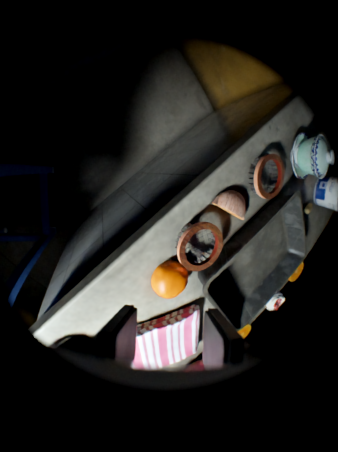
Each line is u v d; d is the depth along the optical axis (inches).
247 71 29.54
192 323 13.21
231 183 11.62
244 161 11.60
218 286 13.70
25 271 18.90
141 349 11.83
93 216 32.16
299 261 15.66
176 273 10.43
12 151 30.06
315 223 19.04
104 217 25.51
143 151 41.24
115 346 2.00
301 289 42.35
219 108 43.99
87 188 38.38
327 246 43.75
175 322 11.77
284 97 17.95
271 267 16.49
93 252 16.61
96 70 32.27
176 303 12.52
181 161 22.86
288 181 14.32
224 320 2.60
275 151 12.68
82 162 36.55
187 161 21.01
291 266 15.77
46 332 9.00
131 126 38.62
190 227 10.10
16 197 32.66
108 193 40.54
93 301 9.78
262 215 12.71
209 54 32.67
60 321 9.23
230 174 11.39
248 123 18.13
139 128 39.45
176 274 10.40
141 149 40.93
